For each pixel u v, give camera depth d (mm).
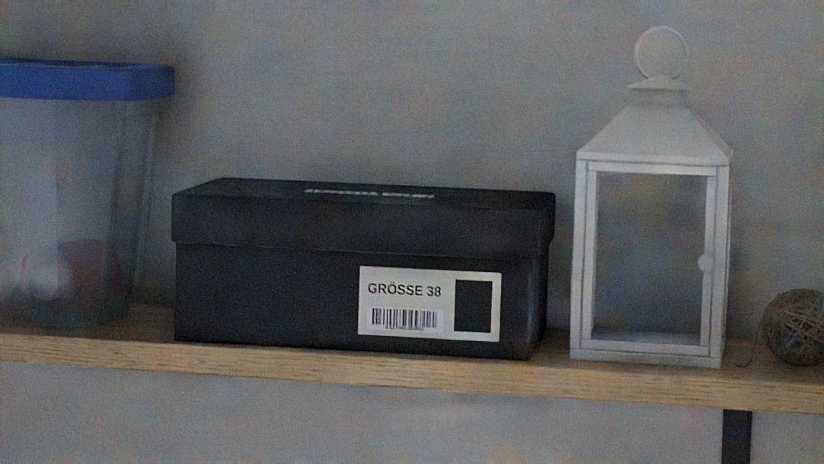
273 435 1854
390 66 1806
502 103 1791
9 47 1866
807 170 1750
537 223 1614
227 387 1857
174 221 1654
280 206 1640
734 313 1771
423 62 1800
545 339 1735
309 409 1846
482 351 1631
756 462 1779
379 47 1806
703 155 1609
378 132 1813
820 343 1614
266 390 1851
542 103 1785
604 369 1601
